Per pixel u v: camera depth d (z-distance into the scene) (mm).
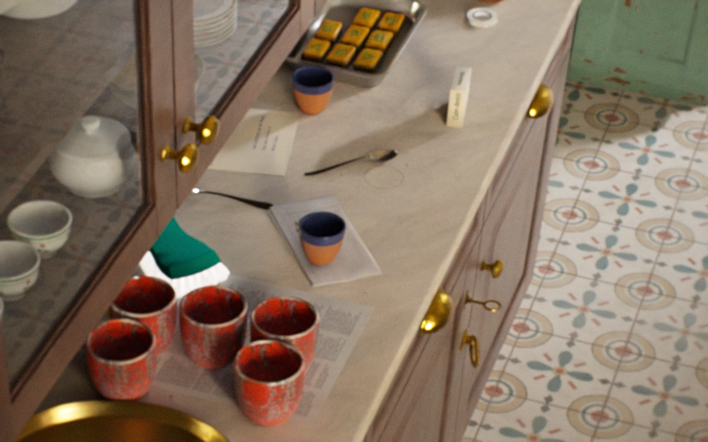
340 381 2266
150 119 1789
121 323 2203
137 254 1854
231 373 2268
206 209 2522
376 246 2474
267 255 2450
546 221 3929
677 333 3664
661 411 3487
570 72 4344
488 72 2815
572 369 3569
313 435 2191
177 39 1790
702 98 4279
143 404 2193
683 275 3807
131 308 2297
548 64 2872
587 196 4004
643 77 4216
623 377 3557
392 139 2668
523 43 2883
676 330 3671
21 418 1669
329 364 2288
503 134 2689
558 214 3950
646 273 3807
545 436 3422
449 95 2762
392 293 2400
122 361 2146
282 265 2435
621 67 4215
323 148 2643
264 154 2623
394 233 2498
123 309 2288
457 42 2878
